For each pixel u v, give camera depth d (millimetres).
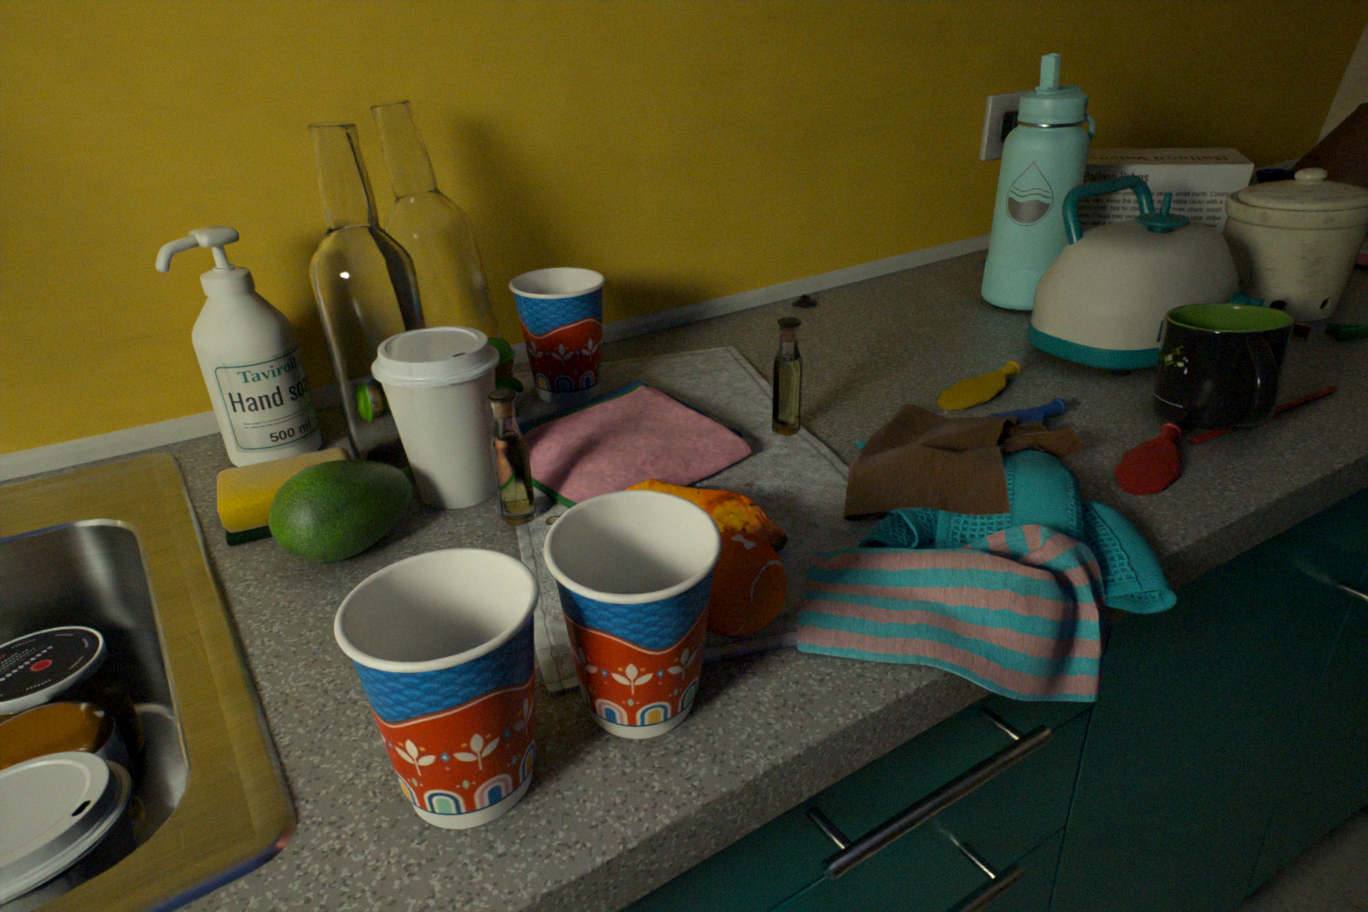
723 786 463
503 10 849
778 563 543
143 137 740
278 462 715
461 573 458
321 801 463
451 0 822
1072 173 1009
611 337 1041
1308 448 769
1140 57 1371
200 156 764
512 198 921
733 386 908
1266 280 1020
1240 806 1096
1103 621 590
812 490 717
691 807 452
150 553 666
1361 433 790
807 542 651
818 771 499
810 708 510
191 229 780
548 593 605
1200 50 1441
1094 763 814
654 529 499
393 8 799
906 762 631
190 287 797
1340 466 741
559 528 465
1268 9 1490
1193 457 759
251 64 759
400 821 450
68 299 755
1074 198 923
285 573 642
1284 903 1418
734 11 977
